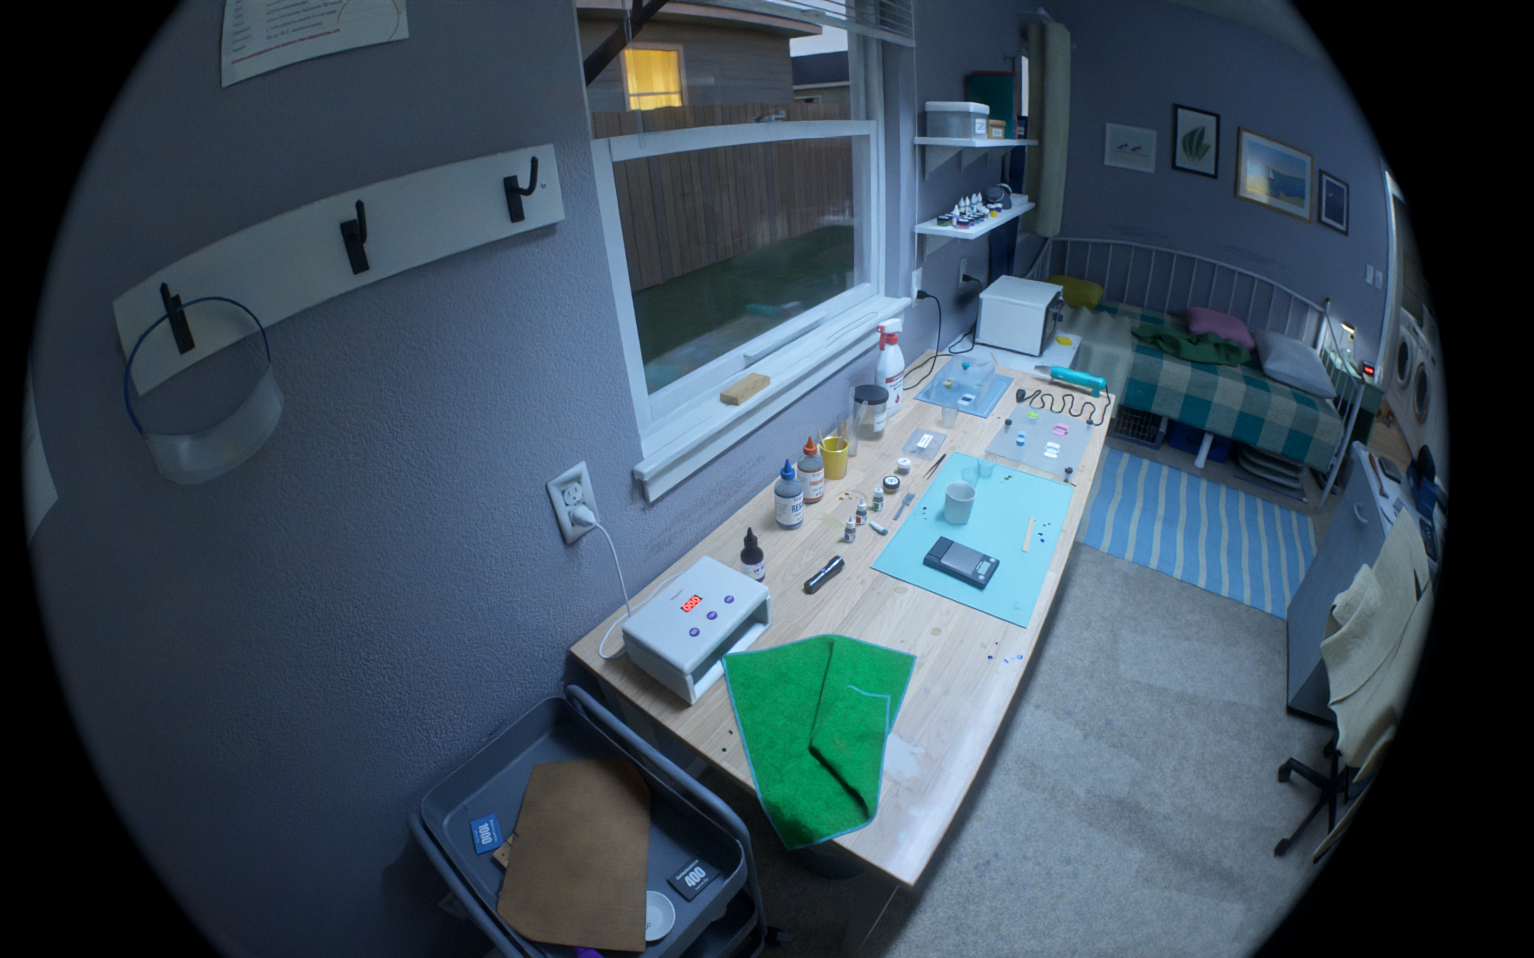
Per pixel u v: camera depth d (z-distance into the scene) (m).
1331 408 1.759
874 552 1.040
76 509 0.281
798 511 1.096
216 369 0.408
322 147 0.426
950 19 1.397
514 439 0.728
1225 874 0.832
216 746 0.447
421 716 0.703
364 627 0.609
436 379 0.615
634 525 0.964
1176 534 1.968
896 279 1.541
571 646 0.919
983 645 0.827
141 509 0.359
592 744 0.851
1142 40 2.173
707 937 0.777
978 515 1.094
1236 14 1.500
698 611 0.836
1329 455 1.728
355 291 0.508
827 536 1.092
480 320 0.639
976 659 0.806
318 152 0.425
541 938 0.552
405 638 0.661
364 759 0.634
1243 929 0.619
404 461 0.609
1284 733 1.106
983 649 0.820
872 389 1.360
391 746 0.669
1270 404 1.901
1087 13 2.301
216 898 0.394
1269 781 1.000
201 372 0.395
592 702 0.785
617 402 0.856
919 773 0.663
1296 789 0.917
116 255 0.276
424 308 0.578
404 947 0.726
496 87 0.550
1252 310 2.470
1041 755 1.333
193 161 0.319
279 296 0.431
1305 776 0.873
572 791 0.752
